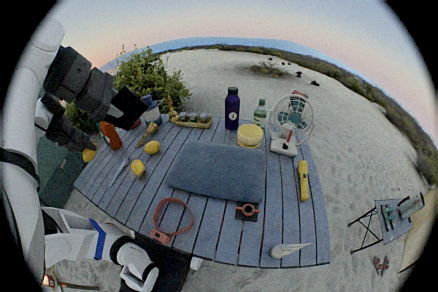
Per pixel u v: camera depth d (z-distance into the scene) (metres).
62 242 0.109
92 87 0.150
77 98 0.137
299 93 1.845
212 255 0.301
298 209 0.392
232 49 20.237
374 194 0.994
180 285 0.570
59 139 0.191
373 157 1.487
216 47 23.060
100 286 0.442
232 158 0.511
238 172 0.467
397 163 1.304
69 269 0.385
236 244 0.323
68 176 0.996
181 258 0.661
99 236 0.256
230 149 0.547
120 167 0.499
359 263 0.516
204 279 0.696
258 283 0.659
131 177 0.479
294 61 11.734
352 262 0.561
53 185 0.730
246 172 0.465
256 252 0.303
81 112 1.829
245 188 0.421
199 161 0.502
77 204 0.968
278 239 0.323
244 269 0.749
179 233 0.338
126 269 0.472
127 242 0.359
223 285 0.664
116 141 0.576
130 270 0.461
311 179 0.465
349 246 0.686
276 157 0.553
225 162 0.498
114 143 0.569
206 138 0.644
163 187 0.454
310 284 0.564
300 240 0.312
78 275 0.402
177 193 0.439
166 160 0.546
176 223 0.364
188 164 0.493
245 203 0.408
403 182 0.930
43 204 0.519
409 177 0.937
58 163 0.829
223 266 0.773
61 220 0.166
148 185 0.457
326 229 0.316
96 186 0.431
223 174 0.460
